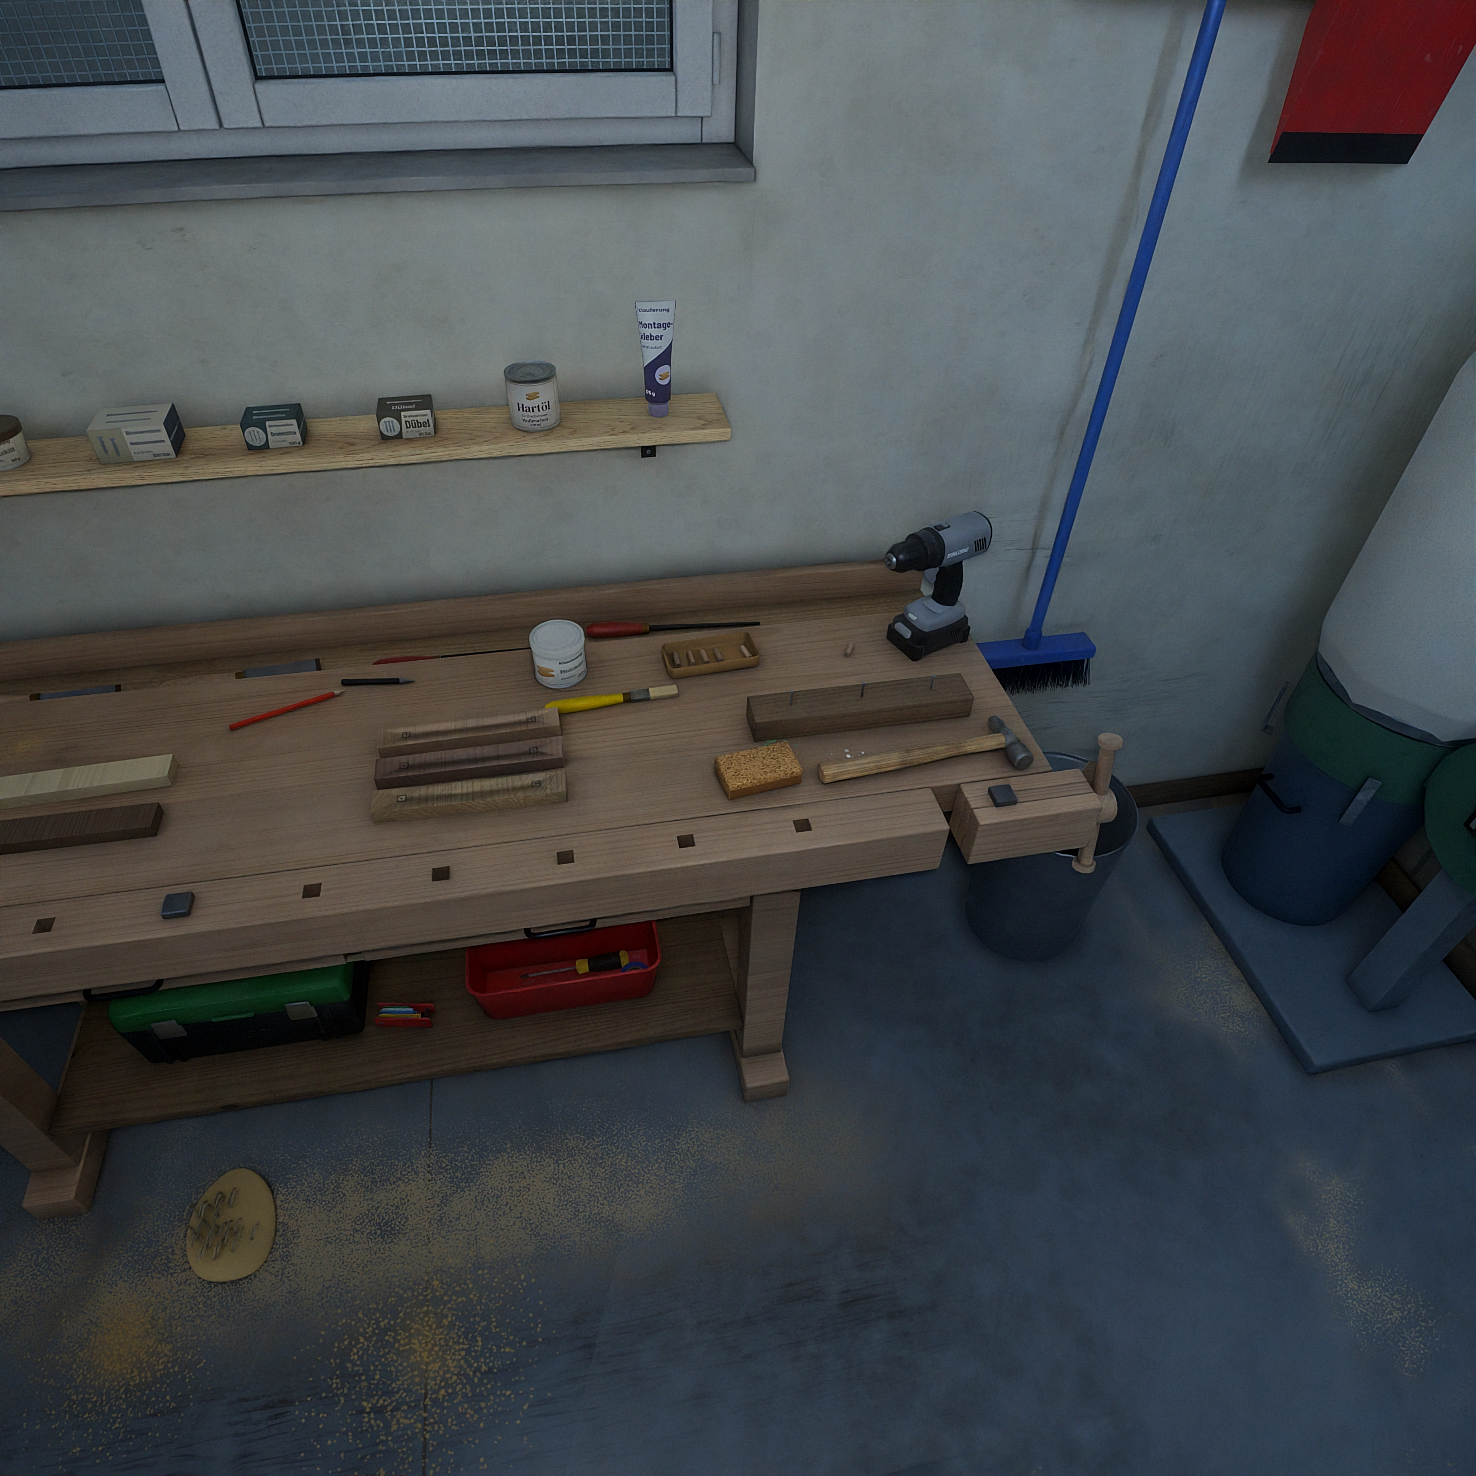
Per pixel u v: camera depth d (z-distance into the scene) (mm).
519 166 1252
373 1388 1523
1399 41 1236
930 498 1725
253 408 1330
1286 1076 1957
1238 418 1732
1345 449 1829
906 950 2165
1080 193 1402
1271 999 2044
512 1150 1814
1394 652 1677
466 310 1351
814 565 1753
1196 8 1258
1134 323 1563
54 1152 1649
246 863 1222
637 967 1865
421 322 1350
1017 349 1556
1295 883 2102
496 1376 1541
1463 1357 1581
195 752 1366
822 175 1319
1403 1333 1608
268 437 1316
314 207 1226
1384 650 1689
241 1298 1612
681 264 1365
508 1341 1579
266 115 1225
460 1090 1898
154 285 1249
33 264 1204
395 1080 1714
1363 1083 1947
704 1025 1803
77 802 1290
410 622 1643
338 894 1191
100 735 1386
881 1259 1688
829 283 1425
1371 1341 1599
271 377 1361
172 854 1229
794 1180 1786
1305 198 1469
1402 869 2265
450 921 1225
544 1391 1528
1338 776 1875
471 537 1600
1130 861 2369
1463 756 1694
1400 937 1913
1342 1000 2039
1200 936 2209
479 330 1374
